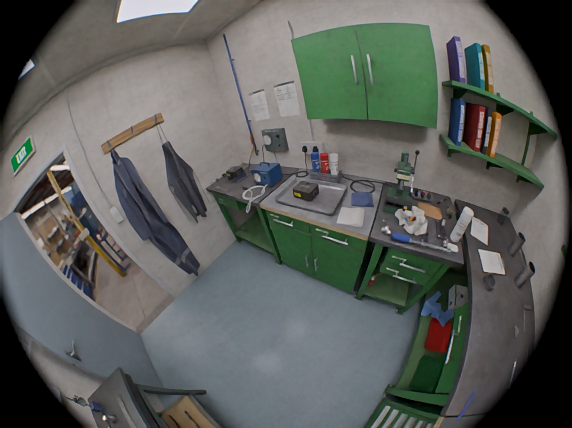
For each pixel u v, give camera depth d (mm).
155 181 1266
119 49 442
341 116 829
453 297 699
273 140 1497
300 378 835
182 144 1394
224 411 601
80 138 558
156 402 494
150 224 1234
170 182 1320
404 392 350
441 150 686
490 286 248
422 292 743
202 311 1465
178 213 1538
